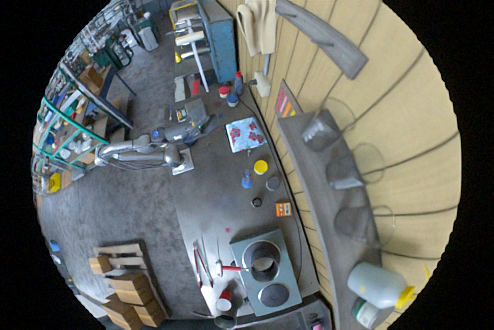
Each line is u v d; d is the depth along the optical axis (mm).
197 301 1250
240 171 802
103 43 1426
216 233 713
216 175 796
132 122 1879
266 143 847
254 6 280
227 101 932
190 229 717
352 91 229
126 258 1250
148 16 1897
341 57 201
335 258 230
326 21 188
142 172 1672
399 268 158
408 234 153
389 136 181
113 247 1274
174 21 967
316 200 263
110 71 1304
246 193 770
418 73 80
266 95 679
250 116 897
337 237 242
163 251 1415
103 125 1324
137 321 736
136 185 1625
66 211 1452
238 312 583
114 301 810
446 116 55
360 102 221
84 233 1387
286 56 403
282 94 531
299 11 220
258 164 757
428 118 94
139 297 917
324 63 267
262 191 772
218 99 938
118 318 575
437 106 69
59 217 1390
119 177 1652
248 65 835
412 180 147
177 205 751
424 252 100
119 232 1448
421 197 129
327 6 156
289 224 724
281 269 595
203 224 725
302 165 282
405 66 97
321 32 208
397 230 183
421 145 120
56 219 1360
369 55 152
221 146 842
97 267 998
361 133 246
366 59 156
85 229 1409
